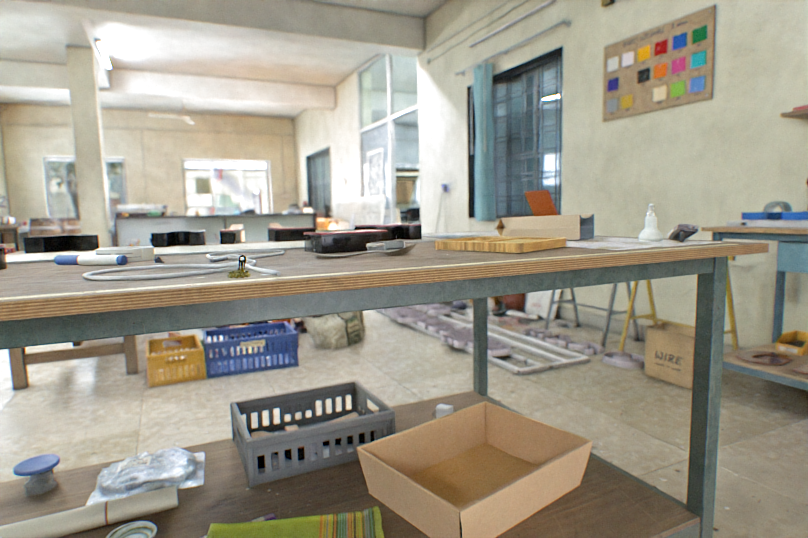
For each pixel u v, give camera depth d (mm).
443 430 1353
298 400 1581
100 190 5675
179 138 10525
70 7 4331
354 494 1205
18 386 2638
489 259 798
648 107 3171
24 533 1022
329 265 762
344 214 8532
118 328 581
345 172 8520
